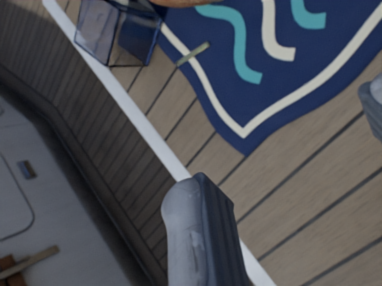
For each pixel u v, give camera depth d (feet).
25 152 5.041
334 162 1.132
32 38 5.748
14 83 6.340
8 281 3.619
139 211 4.712
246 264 1.426
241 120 1.319
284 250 1.291
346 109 1.086
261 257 1.358
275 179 1.272
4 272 3.590
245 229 1.385
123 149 4.730
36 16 5.578
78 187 5.133
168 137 1.570
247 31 1.252
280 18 1.171
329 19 1.076
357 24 1.028
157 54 1.538
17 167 4.787
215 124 1.395
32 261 3.997
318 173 1.170
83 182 5.253
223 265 0.200
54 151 5.357
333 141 1.125
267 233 1.325
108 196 5.084
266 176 1.293
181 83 1.478
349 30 1.044
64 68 5.309
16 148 5.000
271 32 1.197
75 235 4.561
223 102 1.357
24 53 5.977
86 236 4.643
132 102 1.706
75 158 5.471
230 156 1.379
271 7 1.184
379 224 1.075
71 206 4.840
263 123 1.264
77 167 5.394
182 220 0.227
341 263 1.166
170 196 0.251
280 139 1.237
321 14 1.088
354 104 1.070
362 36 1.025
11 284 3.612
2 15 6.258
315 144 1.162
